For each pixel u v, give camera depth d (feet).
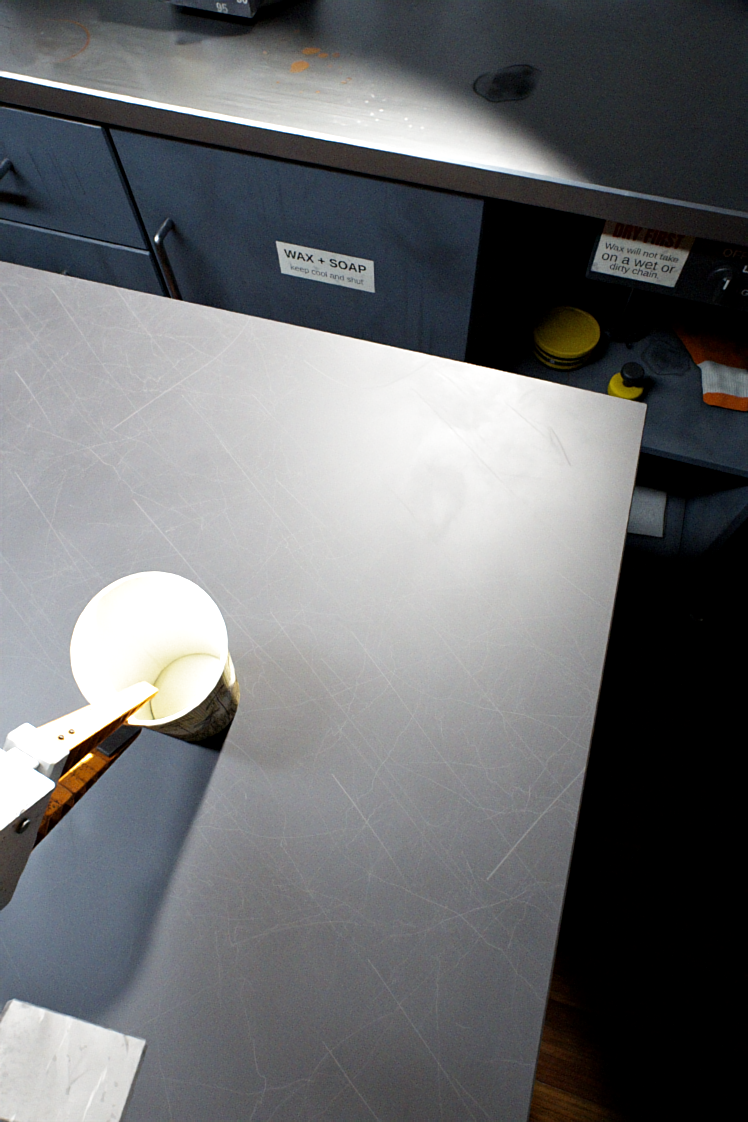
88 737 1.087
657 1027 3.744
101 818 1.503
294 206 2.735
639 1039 3.721
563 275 3.952
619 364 3.660
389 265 2.850
